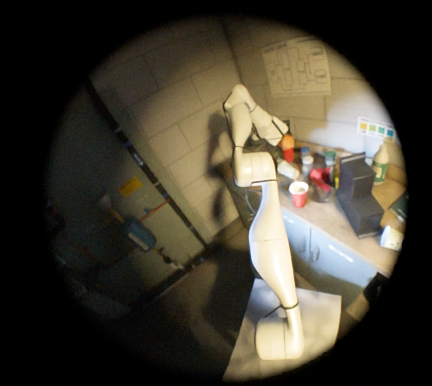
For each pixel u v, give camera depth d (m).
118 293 1.357
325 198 0.751
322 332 0.480
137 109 0.922
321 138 0.937
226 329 1.232
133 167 1.031
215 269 1.678
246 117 0.492
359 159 0.567
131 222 1.027
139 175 1.072
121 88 0.829
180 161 1.204
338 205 0.702
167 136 1.084
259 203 1.060
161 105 0.983
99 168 0.924
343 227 0.621
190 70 0.976
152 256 1.395
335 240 0.608
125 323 1.430
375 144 0.683
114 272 1.255
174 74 0.941
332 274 0.793
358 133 0.729
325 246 0.707
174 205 1.221
